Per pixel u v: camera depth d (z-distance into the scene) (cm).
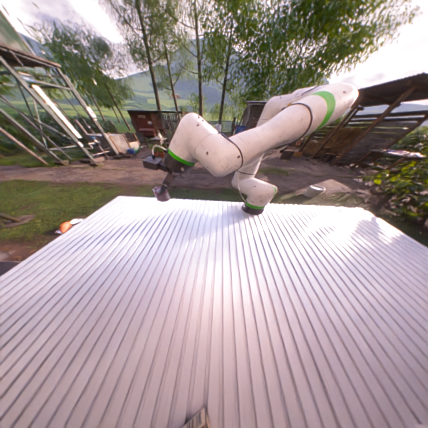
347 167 392.0
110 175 289.1
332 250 52.2
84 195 208.3
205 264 46.2
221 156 26.0
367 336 30.4
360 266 45.8
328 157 423.6
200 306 35.5
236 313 33.6
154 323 32.3
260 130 27.5
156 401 22.8
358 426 21.2
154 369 25.7
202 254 48.7
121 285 39.7
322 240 56.0
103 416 21.7
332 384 24.6
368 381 25.0
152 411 21.9
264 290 38.5
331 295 37.7
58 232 137.8
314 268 44.8
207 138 26.1
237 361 26.8
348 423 21.4
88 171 309.1
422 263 47.4
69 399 22.7
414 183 145.4
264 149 30.0
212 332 30.4
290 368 26.4
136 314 33.0
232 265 45.1
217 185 254.0
